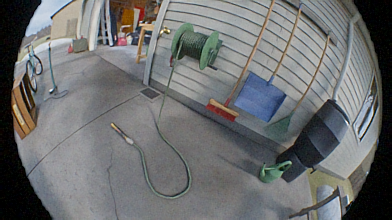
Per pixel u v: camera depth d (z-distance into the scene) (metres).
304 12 0.399
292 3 0.419
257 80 0.867
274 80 0.861
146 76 1.344
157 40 1.116
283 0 0.470
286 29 0.611
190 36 0.674
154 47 1.135
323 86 0.608
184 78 1.205
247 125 1.154
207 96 1.189
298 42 0.606
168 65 1.204
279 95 0.832
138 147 0.660
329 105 0.469
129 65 1.778
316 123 0.577
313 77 0.602
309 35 0.506
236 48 0.882
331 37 0.325
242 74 0.882
